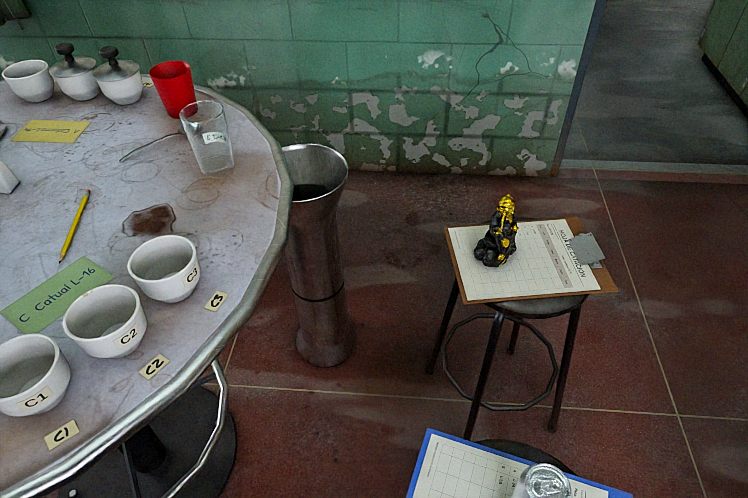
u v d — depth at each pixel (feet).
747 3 8.462
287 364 5.499
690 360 5.432
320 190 4.493
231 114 3.426
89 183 2.933
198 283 2.386
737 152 7.990
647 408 5.065
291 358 5.550
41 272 2.456
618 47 10.616
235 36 6.545
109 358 2.055
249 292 2.330
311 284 4.649
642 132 8.428
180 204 2.787
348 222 7.049
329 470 4.707
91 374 2.060
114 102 3.523
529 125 7.081
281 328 5.830
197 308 2.283
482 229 3.916
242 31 6.492
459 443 2.758
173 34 6.595
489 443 2.780
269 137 3.208
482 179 7.650
